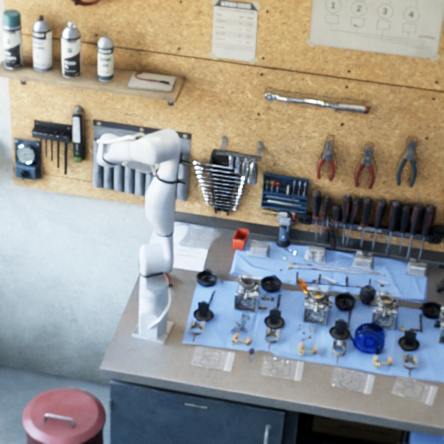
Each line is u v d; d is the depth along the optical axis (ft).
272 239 14.154
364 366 12.315
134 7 12.797
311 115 13.113
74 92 13.546
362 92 12.833
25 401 15.807
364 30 12.420
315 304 12.760
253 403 11.932
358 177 13.329
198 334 12.581
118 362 12.159
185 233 14.121
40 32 12.813
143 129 13.622
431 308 13.184
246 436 12.369
